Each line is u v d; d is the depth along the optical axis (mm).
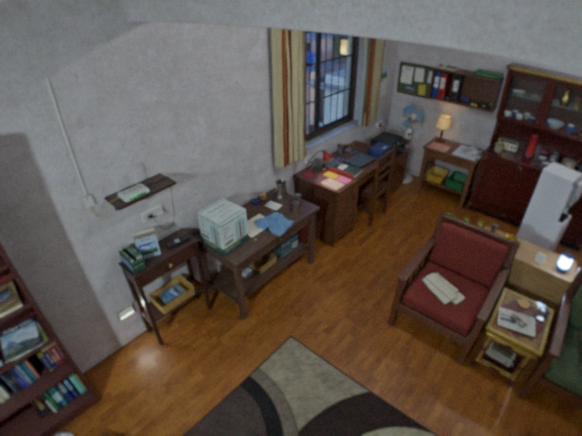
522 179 3996
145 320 3022
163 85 2411
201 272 3065
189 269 3215
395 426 2385
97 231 2435
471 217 4515
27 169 1934
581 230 3745
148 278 2633
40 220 2097
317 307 3346
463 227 2994
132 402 2561
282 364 2839
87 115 2093
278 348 2972
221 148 3043
